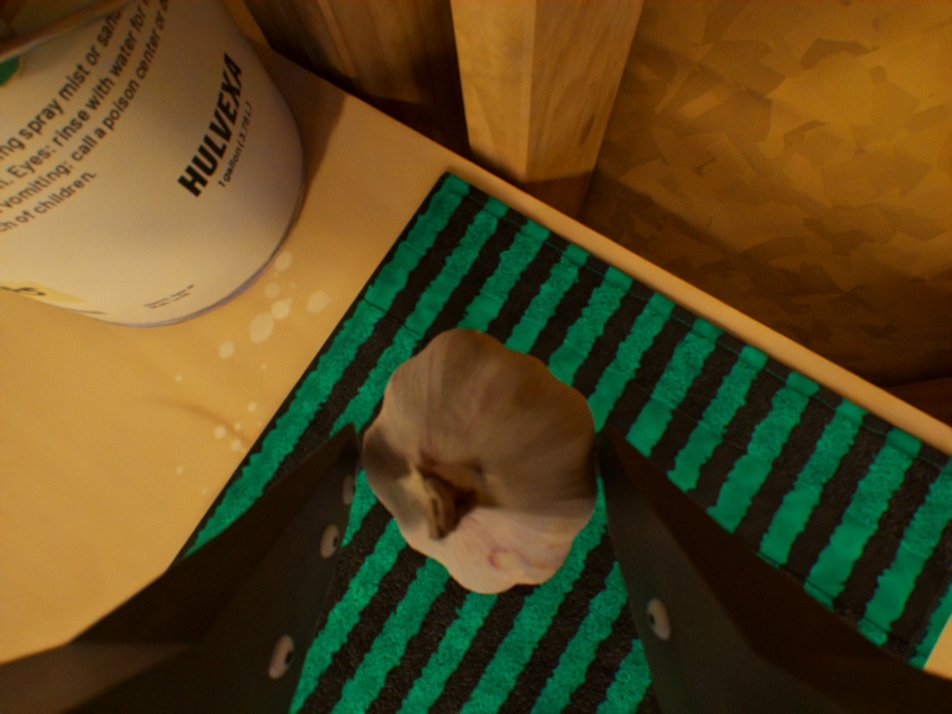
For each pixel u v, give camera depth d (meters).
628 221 0.540
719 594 0.070
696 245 0.508
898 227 0.351
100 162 0.169
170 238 0.213
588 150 0.411
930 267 0.367
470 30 0.204
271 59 0.297
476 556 0.107
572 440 0.105
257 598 0.077
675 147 0.404
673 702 0.085
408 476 0.093
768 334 0.253
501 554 0.105
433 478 0.078
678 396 0.247
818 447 0.239
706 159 0.396
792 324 0.537
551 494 0.102
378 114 0.287
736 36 0.297
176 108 0.182
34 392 0.276
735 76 0.320
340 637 0.241
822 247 0.410
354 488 0.109
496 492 0.101
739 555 0.077
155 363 0.274
